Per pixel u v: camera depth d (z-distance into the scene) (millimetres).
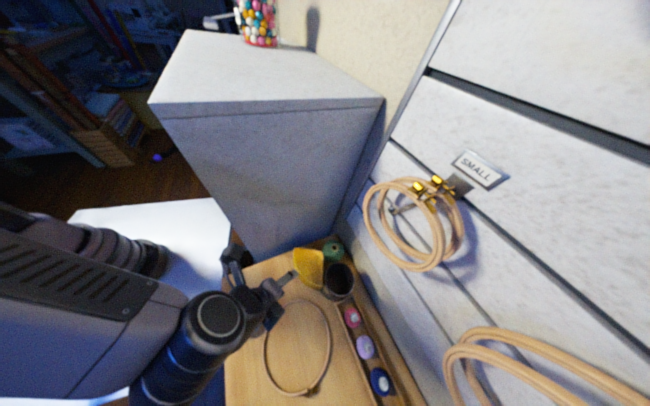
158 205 666
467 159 179
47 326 79
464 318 229
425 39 206
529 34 126
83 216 597
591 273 126
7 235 91
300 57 396
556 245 139
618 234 113
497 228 179
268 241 523
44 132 1418
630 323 116
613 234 114
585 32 107
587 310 134
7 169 1389
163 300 120
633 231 108
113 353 91
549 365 160
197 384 112
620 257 114
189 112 180
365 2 274
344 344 422
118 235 418
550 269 151
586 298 137
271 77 263
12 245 89
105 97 1675
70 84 2680
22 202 1325
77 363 85
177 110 174
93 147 1523
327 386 371
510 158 151
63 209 1332
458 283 231
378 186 227
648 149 102
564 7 111
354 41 318
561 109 121
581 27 107
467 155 178
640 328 113
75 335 83
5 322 73
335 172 387
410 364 404
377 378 363
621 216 110
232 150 235
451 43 171
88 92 2003
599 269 123
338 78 314
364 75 316
